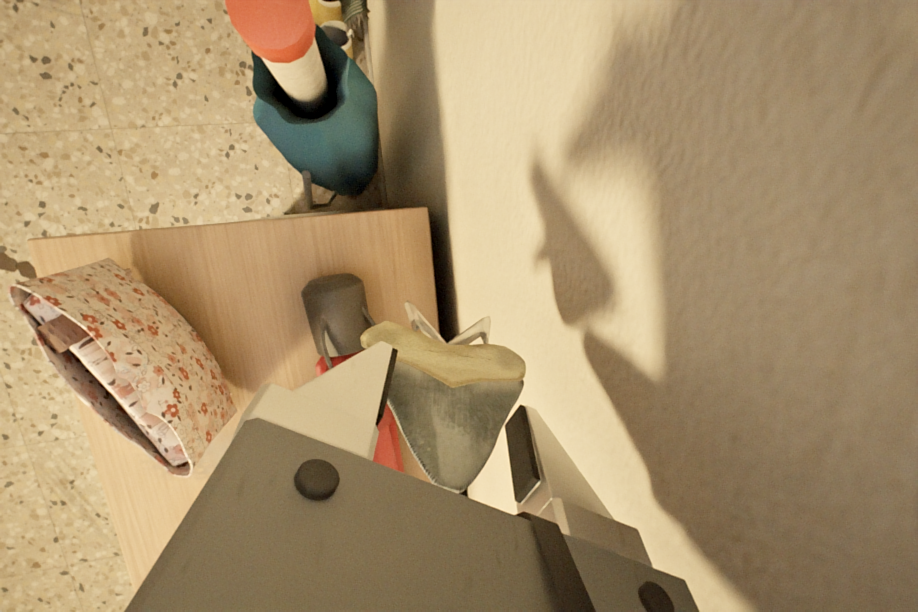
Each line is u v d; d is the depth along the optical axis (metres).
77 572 1.375
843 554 0.068
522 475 0.116
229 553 0.052
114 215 1.183
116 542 1.378
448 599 0.060
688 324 0.096
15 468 1.274
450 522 0.071
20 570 1.340
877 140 0.057
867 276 0.060
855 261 0.061
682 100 0.089
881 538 0.062
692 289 0.093
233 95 1.175
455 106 0.285
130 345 0.255
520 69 0.171
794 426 0.074
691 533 0.103
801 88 0.066
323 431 0.084
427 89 0.380
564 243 0.151
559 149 0.146
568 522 0.096
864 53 0.057
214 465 0.370
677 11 0.088
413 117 0.490
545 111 0.153
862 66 0.058
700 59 0.084
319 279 0.331
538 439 0.123
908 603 0.060
